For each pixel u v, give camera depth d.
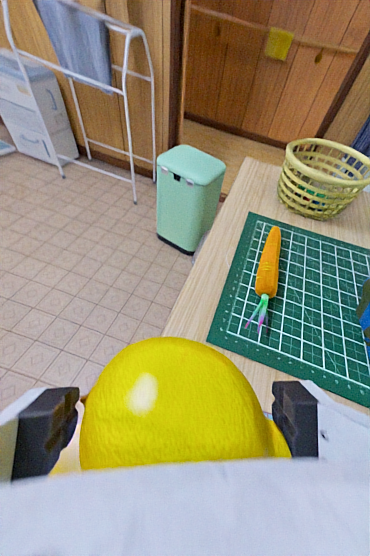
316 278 0.358
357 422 0.070
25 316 1.097
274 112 2.571
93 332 1.093
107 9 1.355
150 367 0.074
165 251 1.481
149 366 0.074
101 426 0.067
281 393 0.088
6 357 0.986
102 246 1.426
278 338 0.284
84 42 1.237
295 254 0.385
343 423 0.072
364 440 0.068
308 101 2.433
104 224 1.547
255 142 2.785
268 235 0.406
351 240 0.437
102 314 1.154
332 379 0.264
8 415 0.071
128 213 1.652
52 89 1.611
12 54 1.575
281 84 2.407
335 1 2.022
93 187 1.772
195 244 1.423
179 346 0.082
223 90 2.579
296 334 0.292
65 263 1.308
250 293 0.320
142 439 0.063
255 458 0.068
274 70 2.356
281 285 0.338
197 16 2.291
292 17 2.124
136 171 1.963
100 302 1.193
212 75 2.526
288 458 0.076
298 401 0.079
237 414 0.070
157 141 1.741
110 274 1.308
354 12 2.032
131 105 1.630
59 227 1.468
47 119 1.632
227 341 0.271
